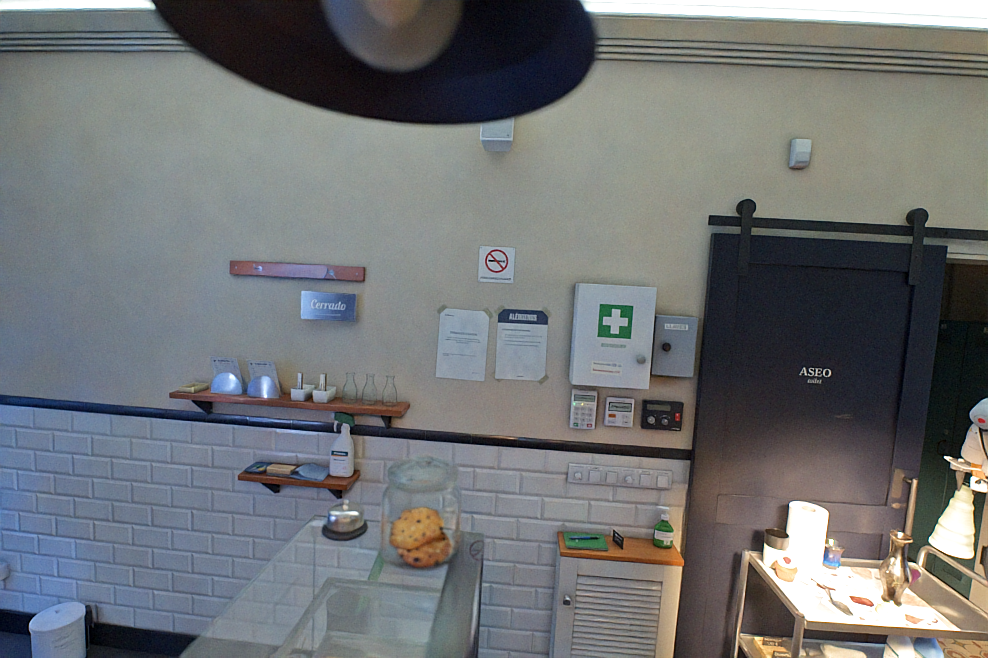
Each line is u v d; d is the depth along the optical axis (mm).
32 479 2195
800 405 1888
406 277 2006
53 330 2132
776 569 1677
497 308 1990
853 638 1940
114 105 2038
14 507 2213
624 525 2022
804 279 1852
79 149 2063
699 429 1911
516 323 1987
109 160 2057
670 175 1905
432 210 1978
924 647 1636
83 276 2104
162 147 2036
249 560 2150
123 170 2056
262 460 2109
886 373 1856
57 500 2193
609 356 1844
